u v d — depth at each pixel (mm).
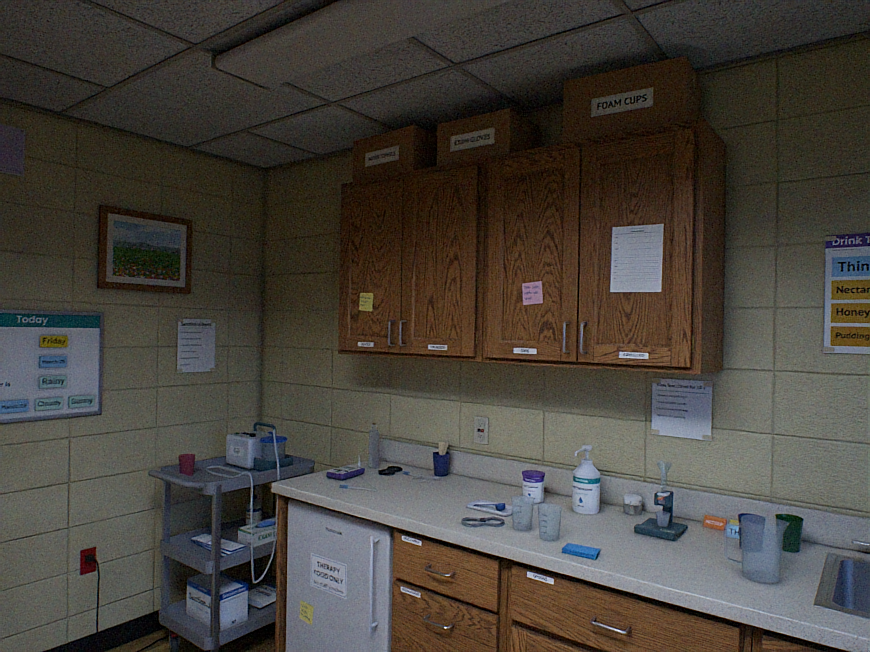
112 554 2844
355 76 2192
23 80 2269
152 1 1700
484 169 2240
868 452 1770
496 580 1828
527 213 2115
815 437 1852
